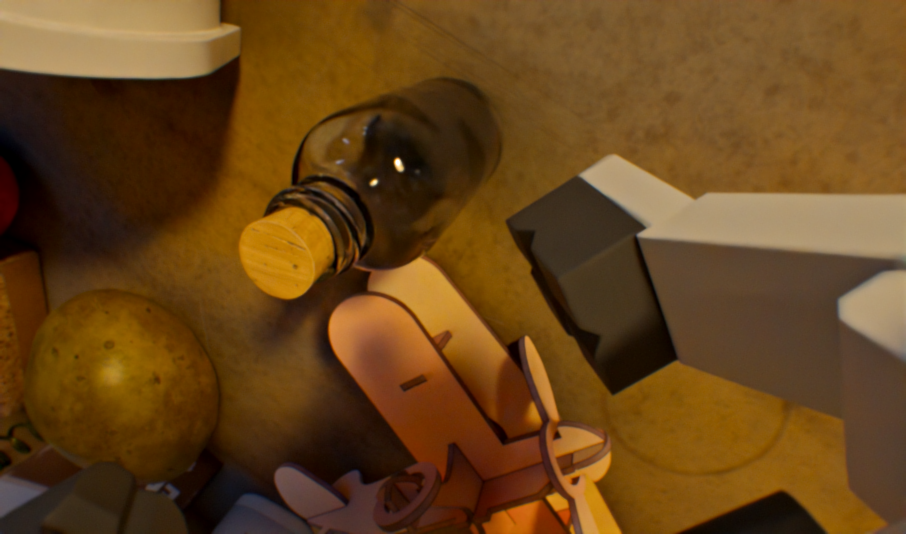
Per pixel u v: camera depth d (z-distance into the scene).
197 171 0.222
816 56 0.140
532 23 0.159
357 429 0.261
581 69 0.160
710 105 0.154
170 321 0.239
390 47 0.175
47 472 0.256
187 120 0.213
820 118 0.146
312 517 0.254
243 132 0.207
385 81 0.181
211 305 0.255
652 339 0.054
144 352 0.219
